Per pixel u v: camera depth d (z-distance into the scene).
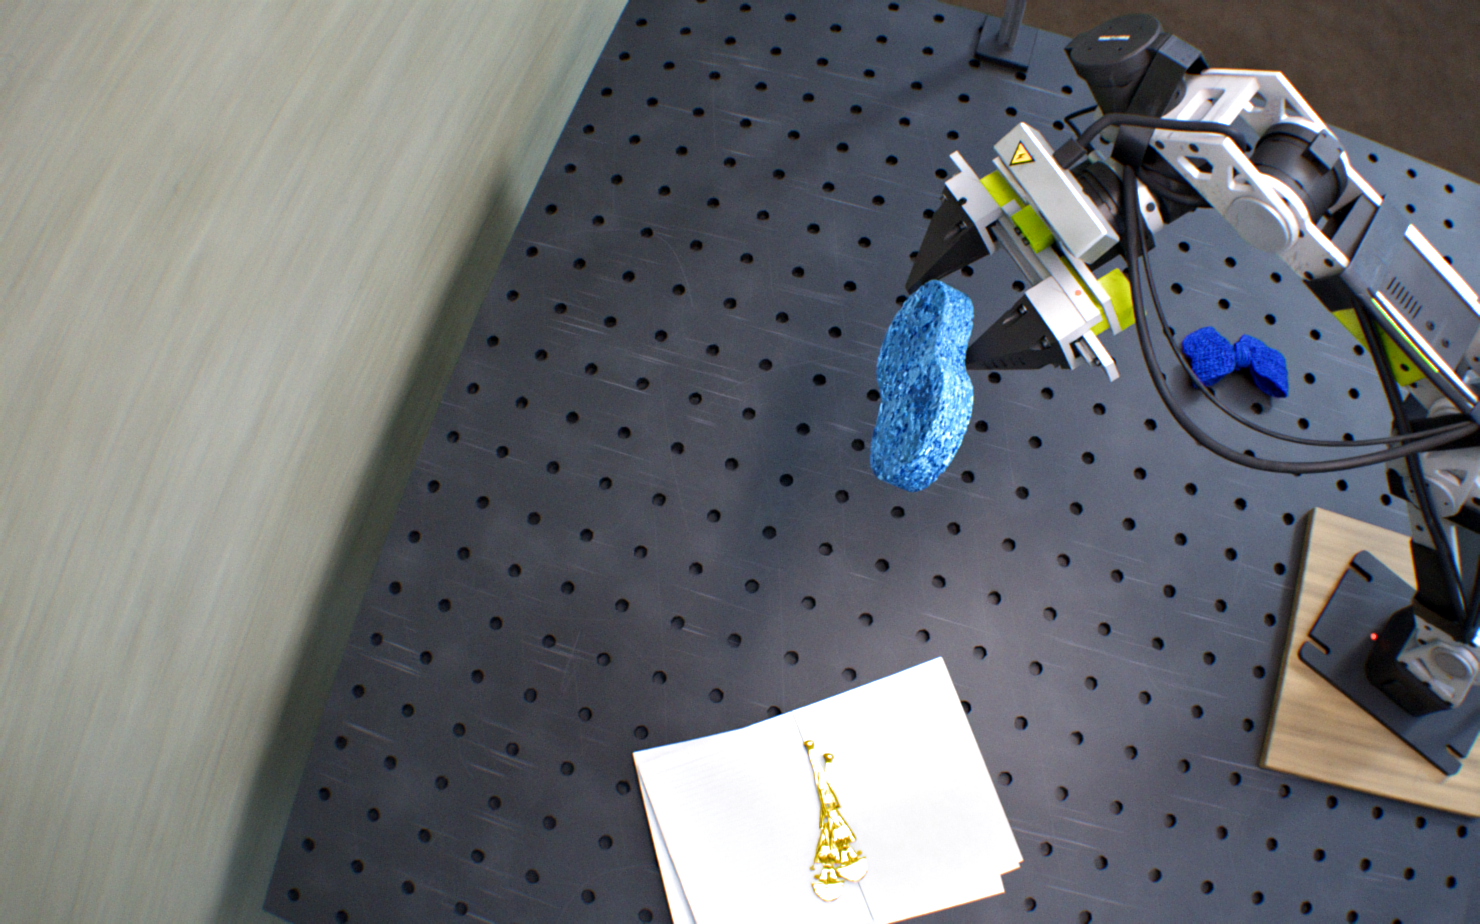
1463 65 2.285
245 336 0.992
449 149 1.291
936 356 0.724
